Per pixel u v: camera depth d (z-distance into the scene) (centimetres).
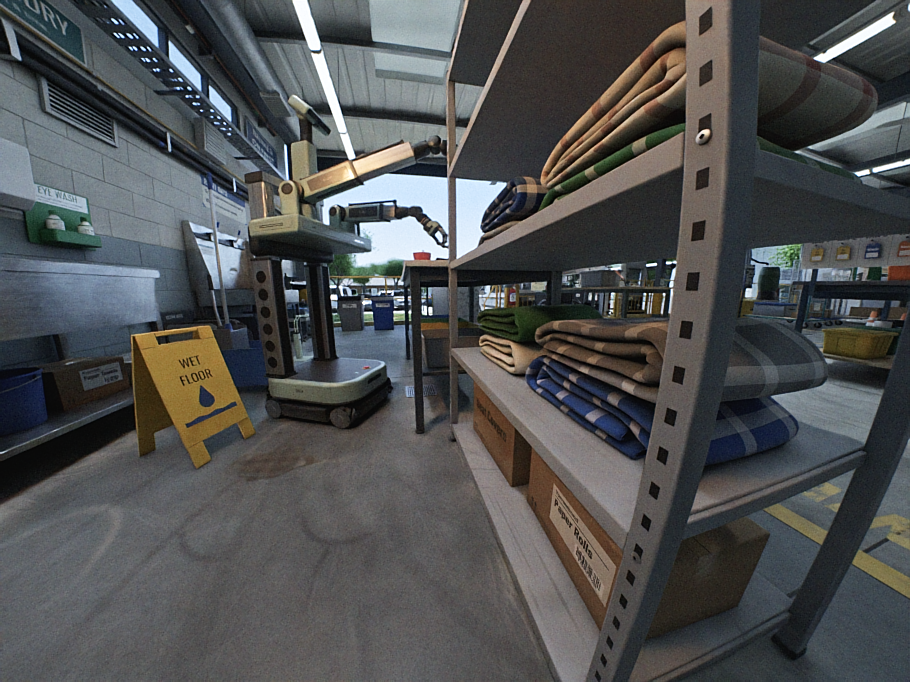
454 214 96.6
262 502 78.6
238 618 46.9
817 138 27.9
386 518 73.9
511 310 71.7
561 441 38.7
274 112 293.8
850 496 32.6
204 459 96.1
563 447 37.1
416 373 115.5
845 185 20.1
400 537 67.6
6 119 101.2
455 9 255.3
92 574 52.1
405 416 138.7
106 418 129.2
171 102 204.3
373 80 345.9
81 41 126.3
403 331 447.9
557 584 47.0
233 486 85.0
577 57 42.3
